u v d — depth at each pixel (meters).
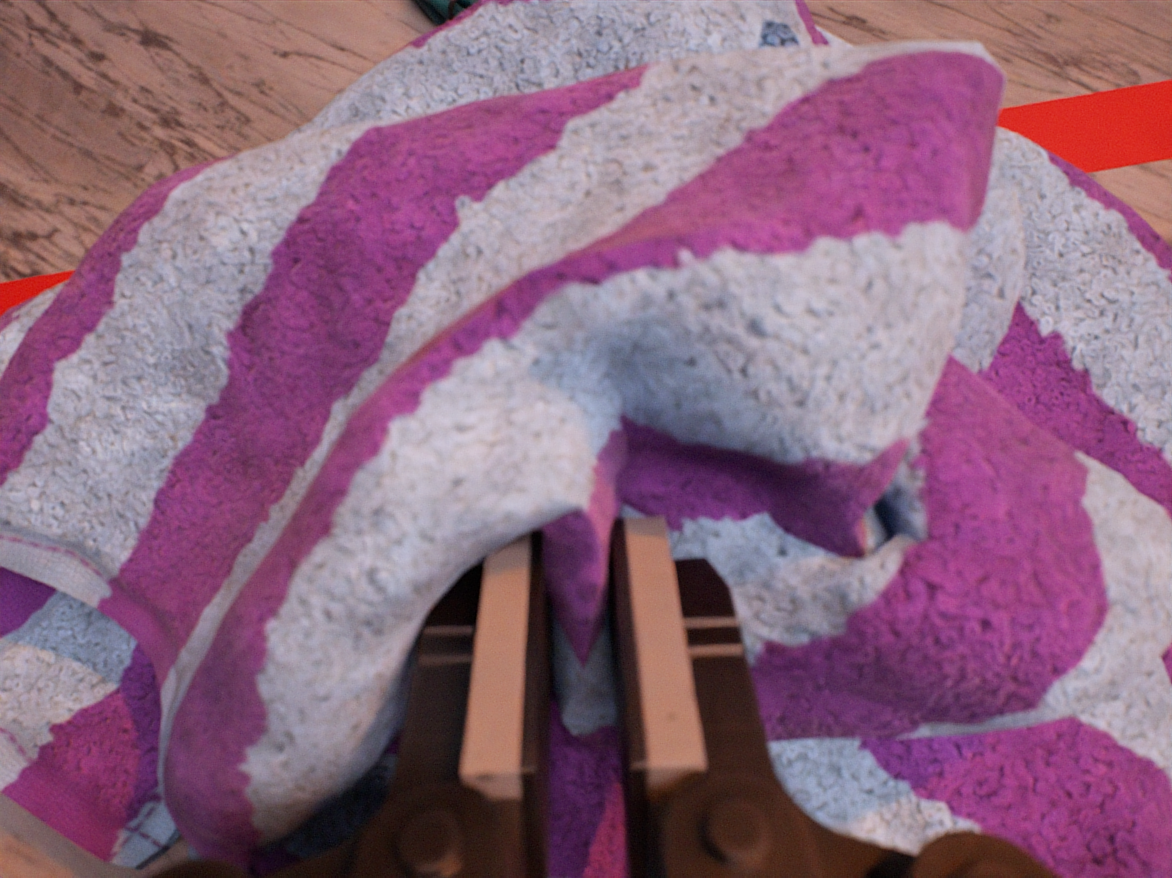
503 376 0.080
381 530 0.077
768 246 0.076
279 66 0.209
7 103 0.211
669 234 0.077
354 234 0.110
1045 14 0.199
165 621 0.136
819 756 0.116
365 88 0.145
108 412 0.129
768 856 0.062
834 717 0.098
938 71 0.090
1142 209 0.180
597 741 0.109
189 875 0.062
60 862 0.150
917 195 0.080
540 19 0.139
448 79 0.142
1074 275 0.143
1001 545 0.086
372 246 0.109
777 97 0.092
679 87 0.100
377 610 0.080
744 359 0.078
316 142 0.116
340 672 0.083
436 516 0.077
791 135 0.088
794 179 0.083
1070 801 0.108
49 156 0.204
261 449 0.125
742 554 0.101
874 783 0.115
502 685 0.078
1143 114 0.187
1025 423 0.100
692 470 0.099
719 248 0.076
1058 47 0.195
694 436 0.088
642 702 0.076
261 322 0.119
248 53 0.211
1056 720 0.114
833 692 0.096
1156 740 0.111
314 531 0.080
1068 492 0.093
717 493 0.099
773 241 0.076
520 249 0.101
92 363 0.127
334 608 0.080
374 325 0.112
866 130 0.084
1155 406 0.136
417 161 0.108
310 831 0.119
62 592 0.161
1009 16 0.199
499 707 0.076
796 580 0.097
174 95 0.208
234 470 0.128
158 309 0.123
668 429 0.091
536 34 0.139
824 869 0.066
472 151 0.106
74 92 0.210
